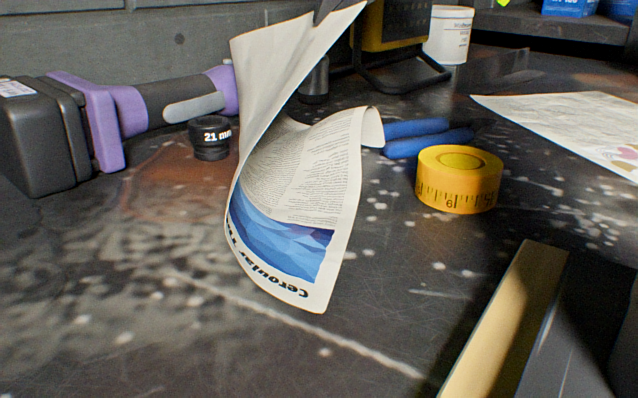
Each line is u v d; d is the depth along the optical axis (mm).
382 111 568
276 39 349
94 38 517
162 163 412
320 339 227
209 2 611
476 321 241
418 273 276
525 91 673
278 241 291
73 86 371
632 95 667
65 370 207
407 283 268
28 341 221
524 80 718
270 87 335
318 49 257
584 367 171
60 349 217
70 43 501
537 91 675
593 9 1093
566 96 649
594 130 519
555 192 379
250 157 403
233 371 208
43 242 297
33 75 484
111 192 360
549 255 263
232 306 247
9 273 267
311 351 220
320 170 381
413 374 209
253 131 311
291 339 226
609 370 167
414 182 389
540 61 881
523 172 413
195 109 435
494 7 1228
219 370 209
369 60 850
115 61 542
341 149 381
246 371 208
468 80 664
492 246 305
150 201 349
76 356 214
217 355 216
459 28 806
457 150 372
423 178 349
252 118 347
